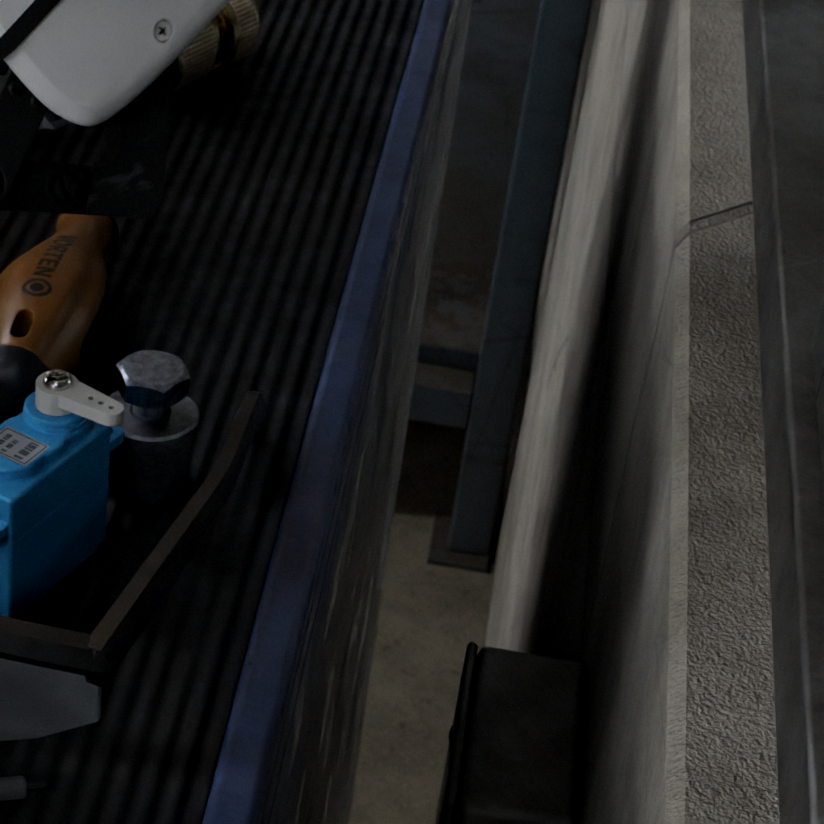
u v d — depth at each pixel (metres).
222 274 0.644
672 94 0.816
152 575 0.465
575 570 0.921
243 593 0.524
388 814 1.841
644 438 0.692
